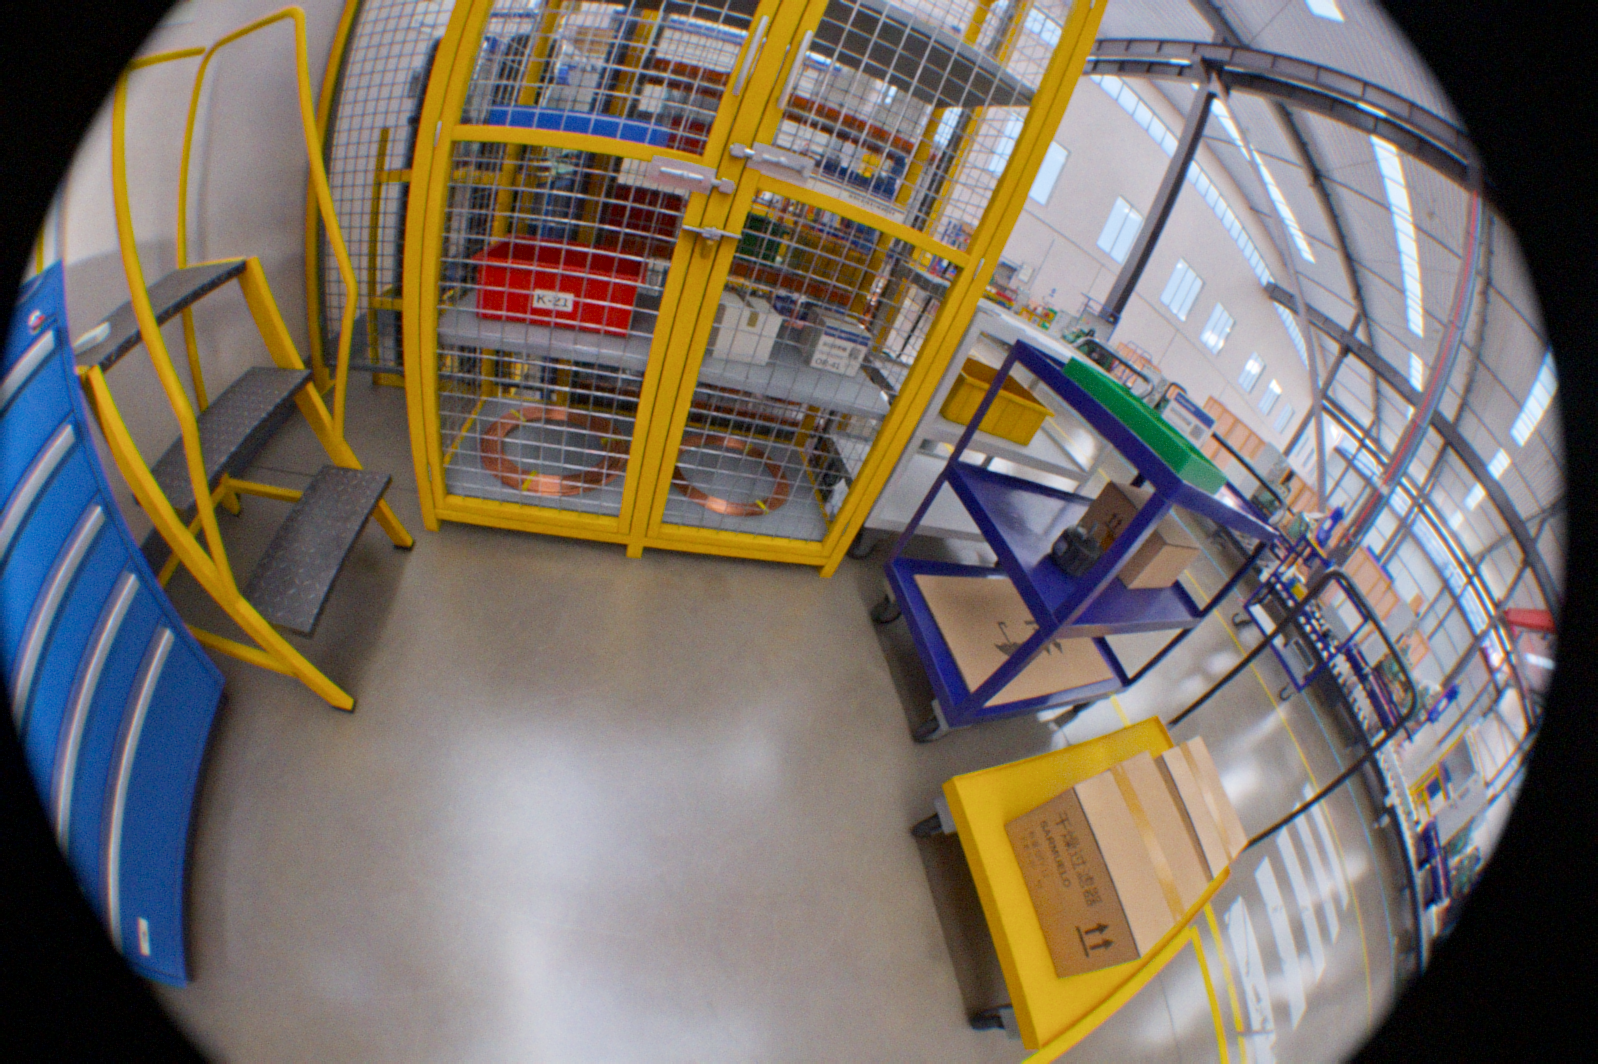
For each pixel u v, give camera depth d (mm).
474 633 950
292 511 687
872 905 768
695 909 683
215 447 435
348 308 628
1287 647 1980
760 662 1177
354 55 589
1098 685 1196
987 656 1141
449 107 509
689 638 1163
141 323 158
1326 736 1795
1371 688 1776
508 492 1165
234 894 257
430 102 488
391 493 1131
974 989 630
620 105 1012
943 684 1013
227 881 264
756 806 886
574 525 1187
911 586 1272
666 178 709
